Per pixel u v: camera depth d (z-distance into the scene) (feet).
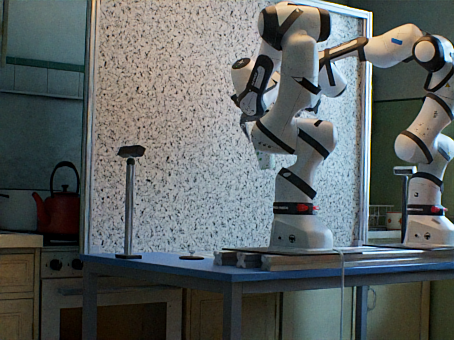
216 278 7.823
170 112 10.381
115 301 10.353
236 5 11.025
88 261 9.455
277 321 12.001
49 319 9.782
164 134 10.326
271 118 8.585
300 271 8.189
